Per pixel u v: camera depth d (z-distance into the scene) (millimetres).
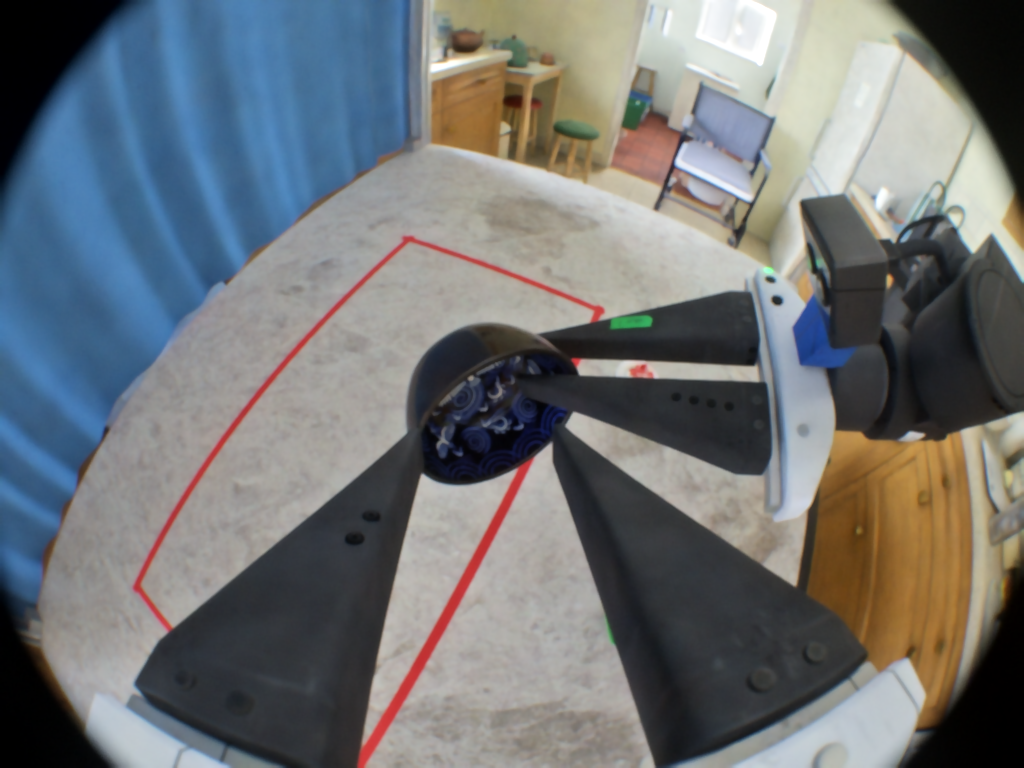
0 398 161
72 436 333
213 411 464
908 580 470
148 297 444
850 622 605
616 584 70
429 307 595
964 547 315
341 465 449
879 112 798
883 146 917
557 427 141
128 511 356
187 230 475
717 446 141
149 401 454
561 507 449
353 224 704
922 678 237
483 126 1522
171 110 296
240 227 586
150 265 428
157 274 450
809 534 441
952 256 89
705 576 61
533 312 607
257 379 500
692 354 181
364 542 75
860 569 679
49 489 276
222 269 583
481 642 358
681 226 811
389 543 86
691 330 175
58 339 280
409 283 620
